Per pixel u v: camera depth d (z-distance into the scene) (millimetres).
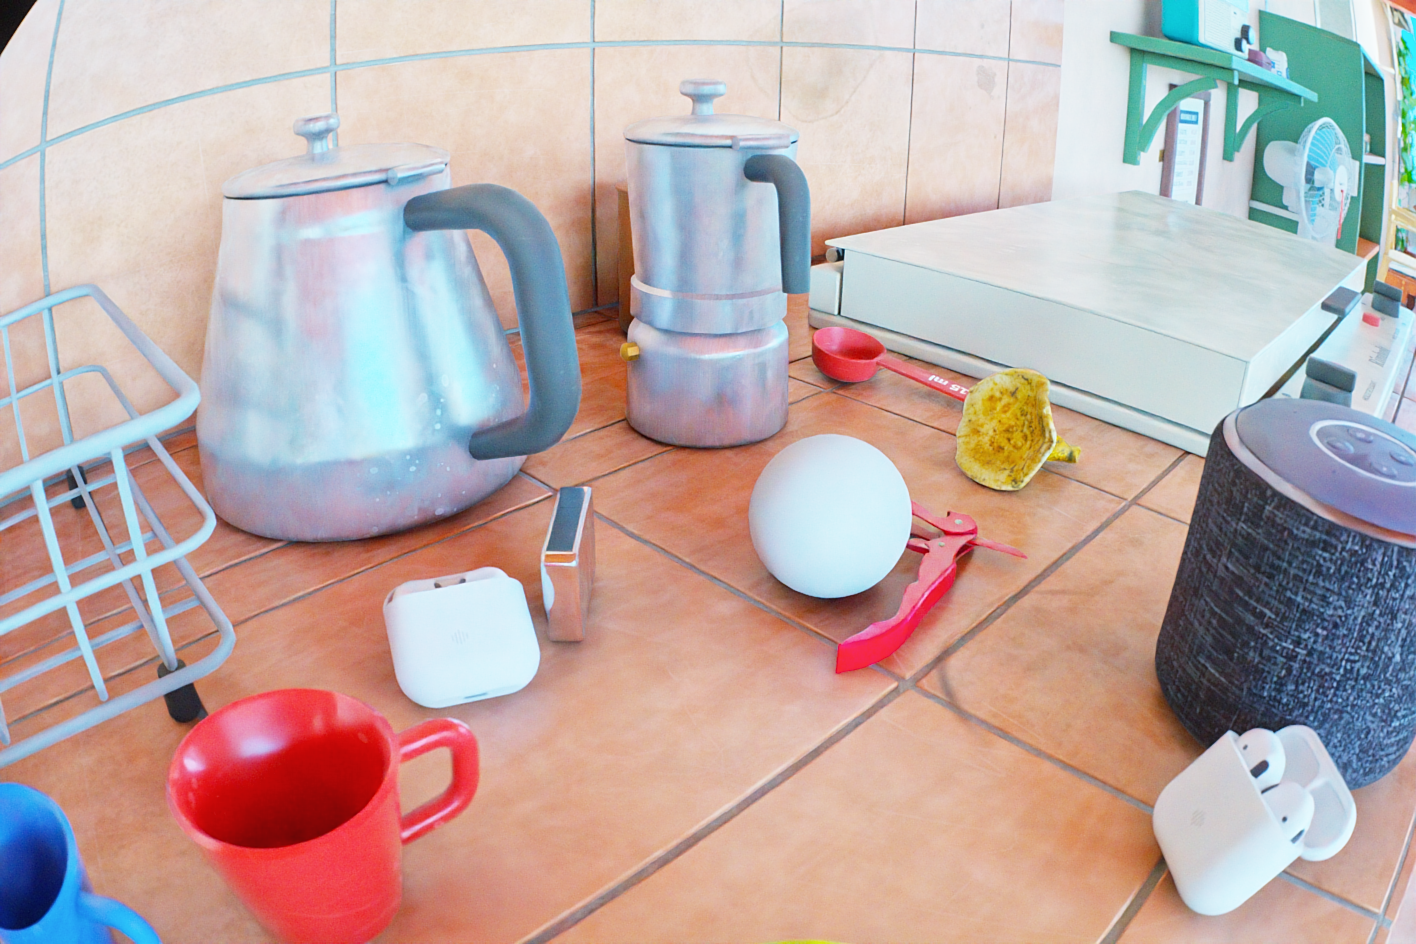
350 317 383
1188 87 1219
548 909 243
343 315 381
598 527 429
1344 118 1694
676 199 448
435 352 408
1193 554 295
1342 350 645
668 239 460
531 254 363
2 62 309
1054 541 426
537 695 325
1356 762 252
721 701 325
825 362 585
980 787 288
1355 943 208
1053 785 288
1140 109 1291
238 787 231
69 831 178
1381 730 245
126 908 168
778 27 747
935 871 258
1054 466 498
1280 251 794
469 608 318
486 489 442
